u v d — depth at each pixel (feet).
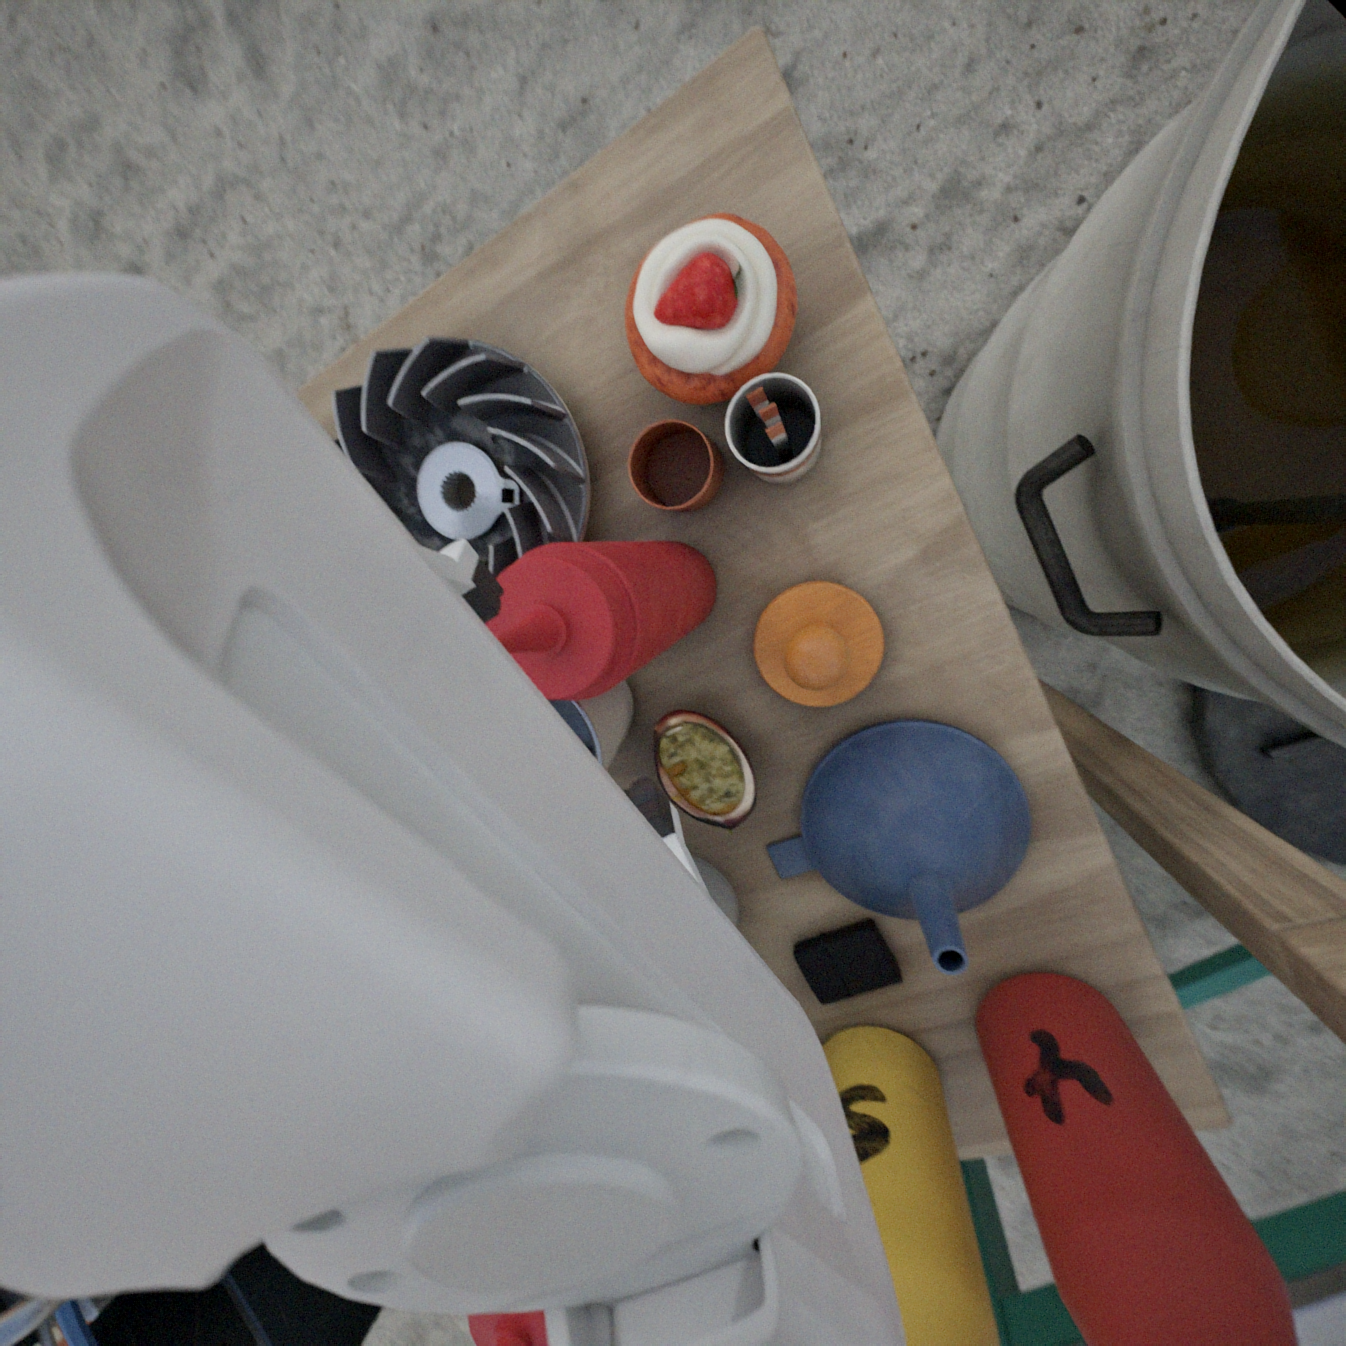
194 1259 0.180
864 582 1.093
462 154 3.475
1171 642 1.439
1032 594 2.309
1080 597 1.395
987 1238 1.554
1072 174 2.841
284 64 3.615
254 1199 0.165
